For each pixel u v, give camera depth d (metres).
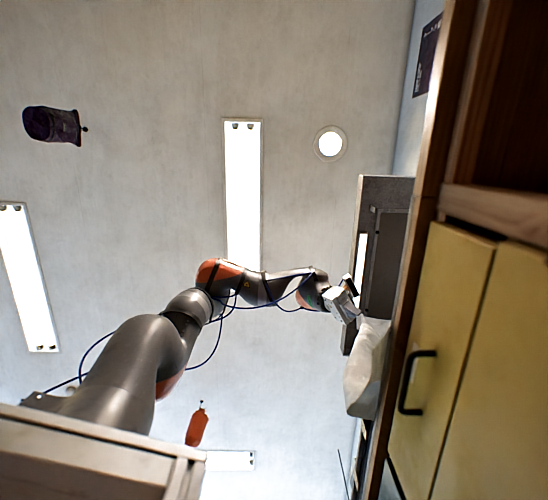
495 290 0.312
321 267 2.302
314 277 1.106
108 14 1.779
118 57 1.848
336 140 2.022
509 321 0.293
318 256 2.274
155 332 0.710
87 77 1.880
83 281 2.314
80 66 1.861
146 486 0.351
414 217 0.480
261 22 1.800
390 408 0.592
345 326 1.470
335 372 2.614
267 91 1.917
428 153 0.441
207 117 1.961
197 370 2.588
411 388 0.493
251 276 1.120
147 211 2.150
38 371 2.571
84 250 2.235
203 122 1.970
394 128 1.996
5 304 2.367
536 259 0.265
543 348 0.256
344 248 2.256
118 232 2.195
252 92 1.918
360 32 1.822
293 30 1.814
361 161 2.060
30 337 2.491
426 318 0.451
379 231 1.350
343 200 2.143
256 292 1.101
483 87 0.392
